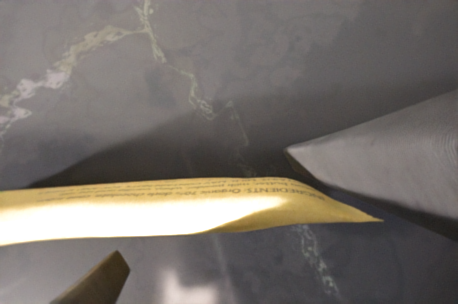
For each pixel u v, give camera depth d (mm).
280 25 148
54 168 142
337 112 137
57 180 140
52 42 155
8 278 133
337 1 149
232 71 145
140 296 127
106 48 153
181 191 80
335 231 127
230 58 147
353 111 137
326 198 77
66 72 151
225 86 144
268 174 134
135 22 154
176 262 129
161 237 132
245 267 127
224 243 129
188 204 74
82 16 157
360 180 54
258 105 141
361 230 126
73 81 150
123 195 79
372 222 127
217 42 149
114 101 146
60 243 134
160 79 147
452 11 143
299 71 143
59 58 153
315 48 144
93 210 75
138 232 75
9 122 148
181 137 140
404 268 122
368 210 128
